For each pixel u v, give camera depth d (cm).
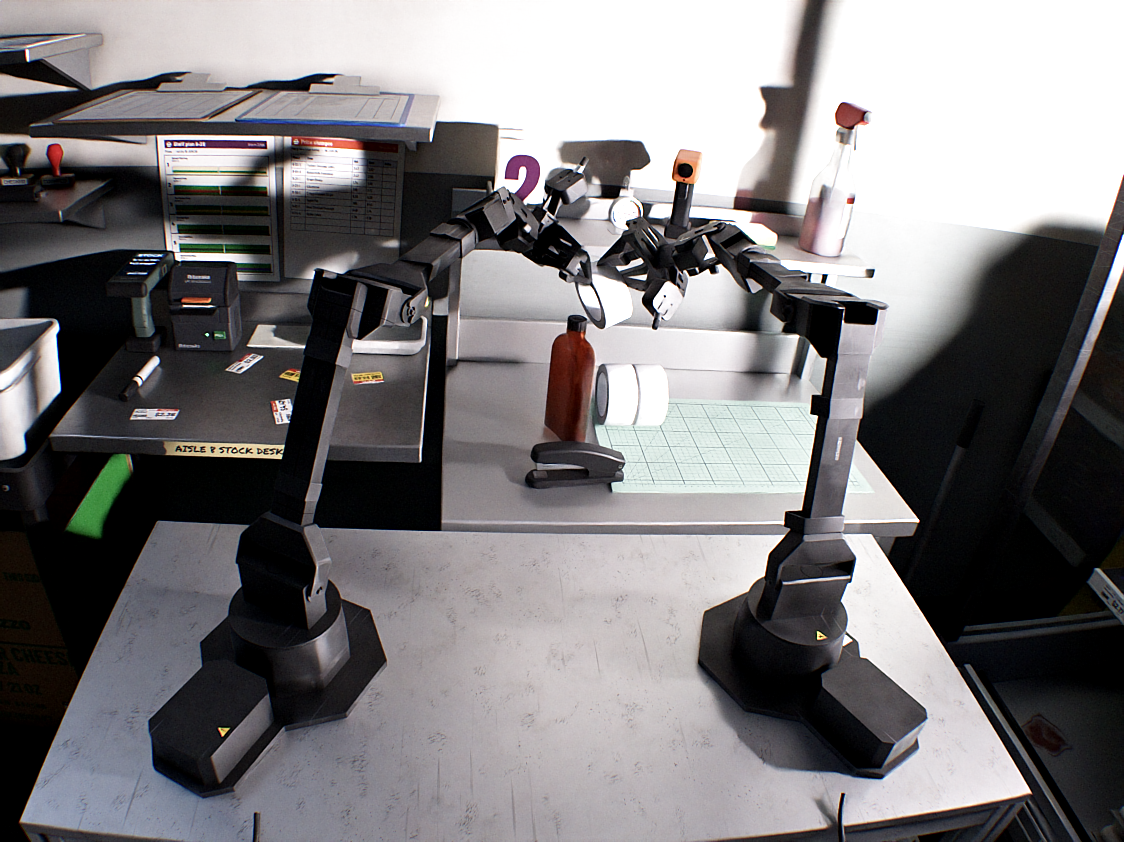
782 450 133.7
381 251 141.5
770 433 138.5
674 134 137.4
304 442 76.0
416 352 137.9
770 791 75.4
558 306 151.9
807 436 139.0
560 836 69.1
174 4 114.5
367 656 84.9
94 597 127.5
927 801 74.8
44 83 116.8
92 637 126.5
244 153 128.9
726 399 148.9
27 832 61.1
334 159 131.8
